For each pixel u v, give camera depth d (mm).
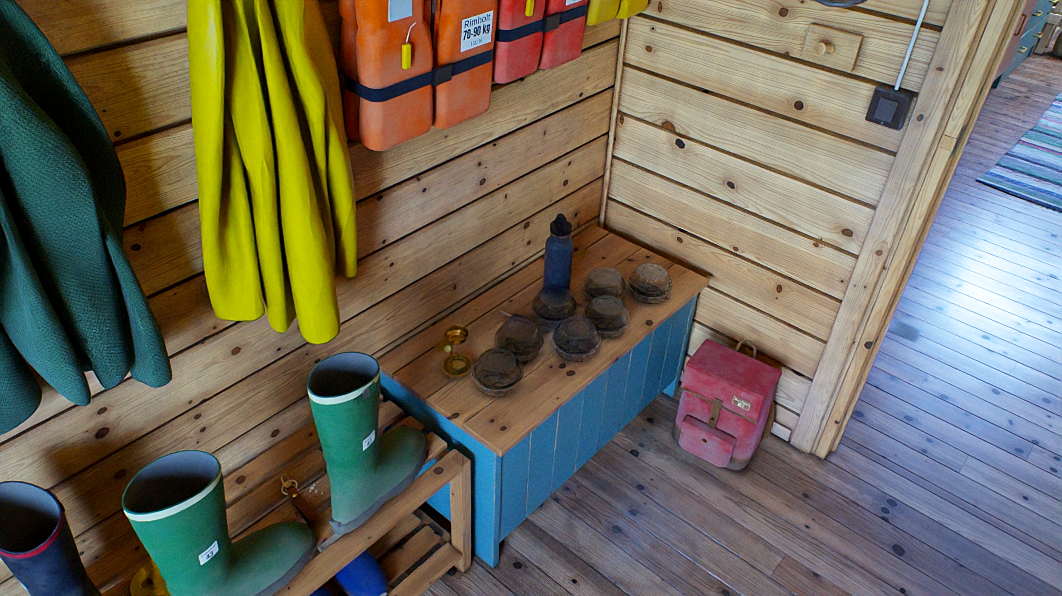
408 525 1911
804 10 1718
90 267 1096
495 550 1883
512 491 1819
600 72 2061
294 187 1266
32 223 995
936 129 1635
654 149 2161
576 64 1963
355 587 1718
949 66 1563
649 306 2044
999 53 1548
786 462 2236
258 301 1392
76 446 1330
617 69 2106
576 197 2245
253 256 1338
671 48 1983
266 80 1162
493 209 1959
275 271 1367
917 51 1602
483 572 1911
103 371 1167
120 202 1171
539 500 1969
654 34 1998
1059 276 3064
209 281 1335
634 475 2174
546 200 2130
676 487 2147
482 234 1969
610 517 2058
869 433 2341
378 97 1372
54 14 1021
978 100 1610
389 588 1866
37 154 943
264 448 1694
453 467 1663
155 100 1174
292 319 1509
